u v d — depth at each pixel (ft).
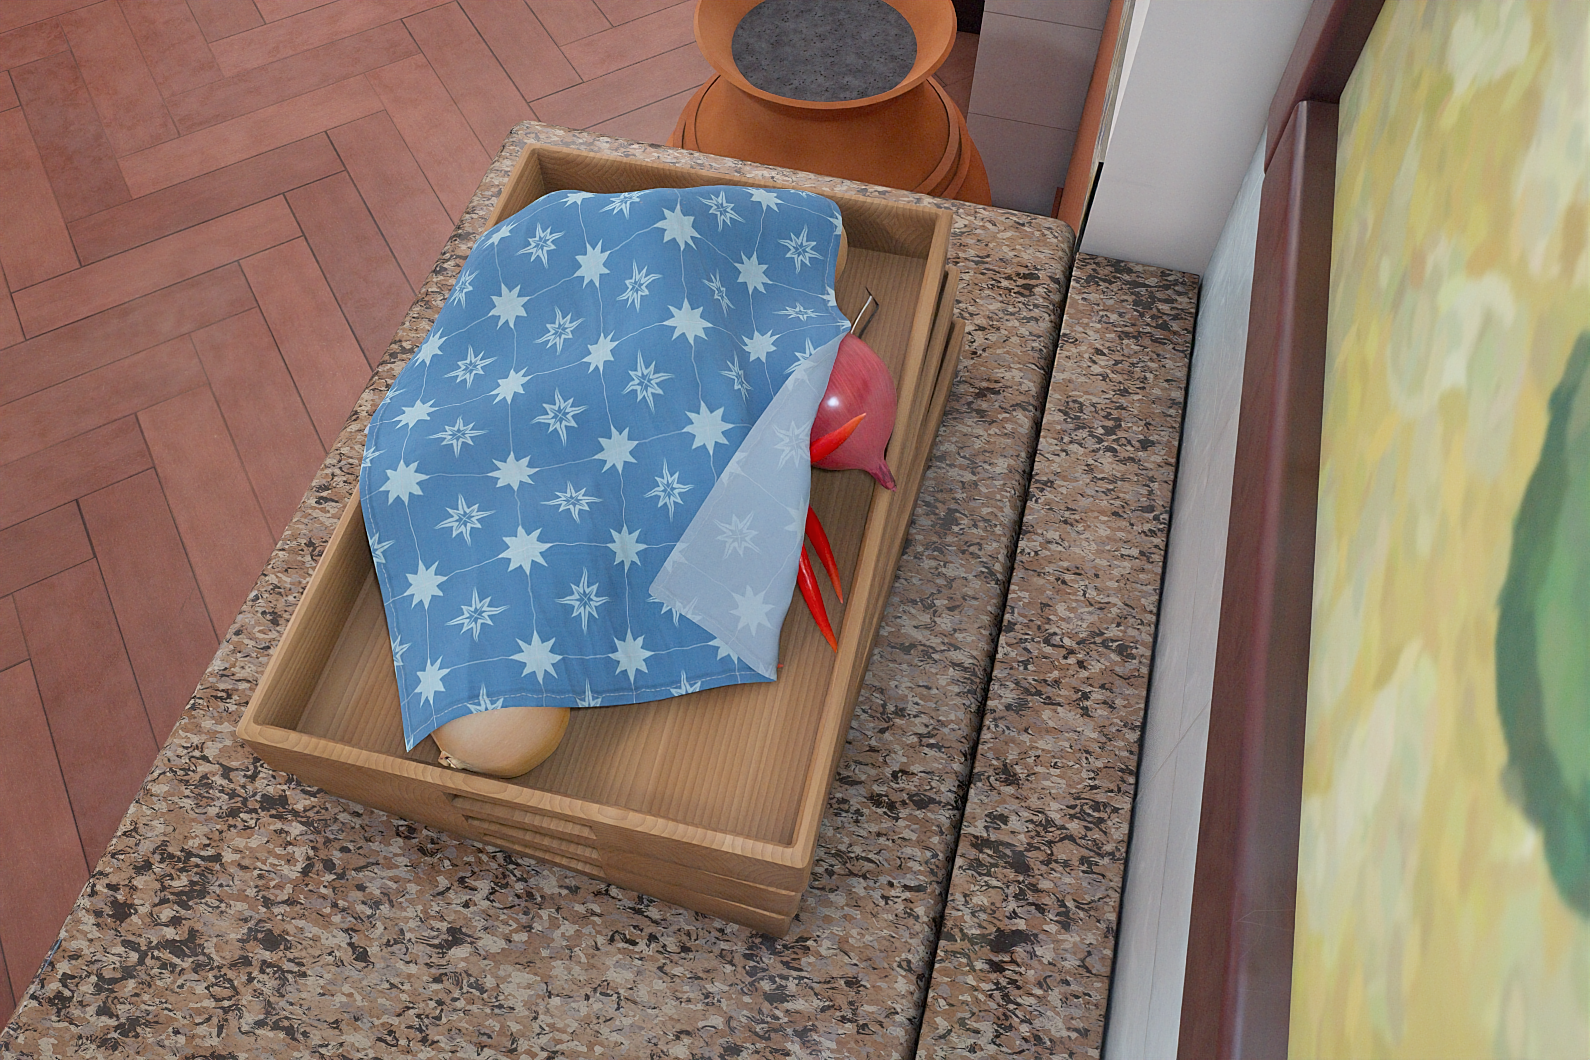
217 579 6.182
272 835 2.462
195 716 2.596
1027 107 6.848
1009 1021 2.272
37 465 6.549
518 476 2.228
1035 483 2.889
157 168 7.719
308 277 7.236
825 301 2.464
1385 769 1.056
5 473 6.523
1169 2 2.634
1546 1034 0.722
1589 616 0.782
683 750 2.177
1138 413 2.994
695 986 2.307
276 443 6.615
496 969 2.325
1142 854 2.331
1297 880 1.214
